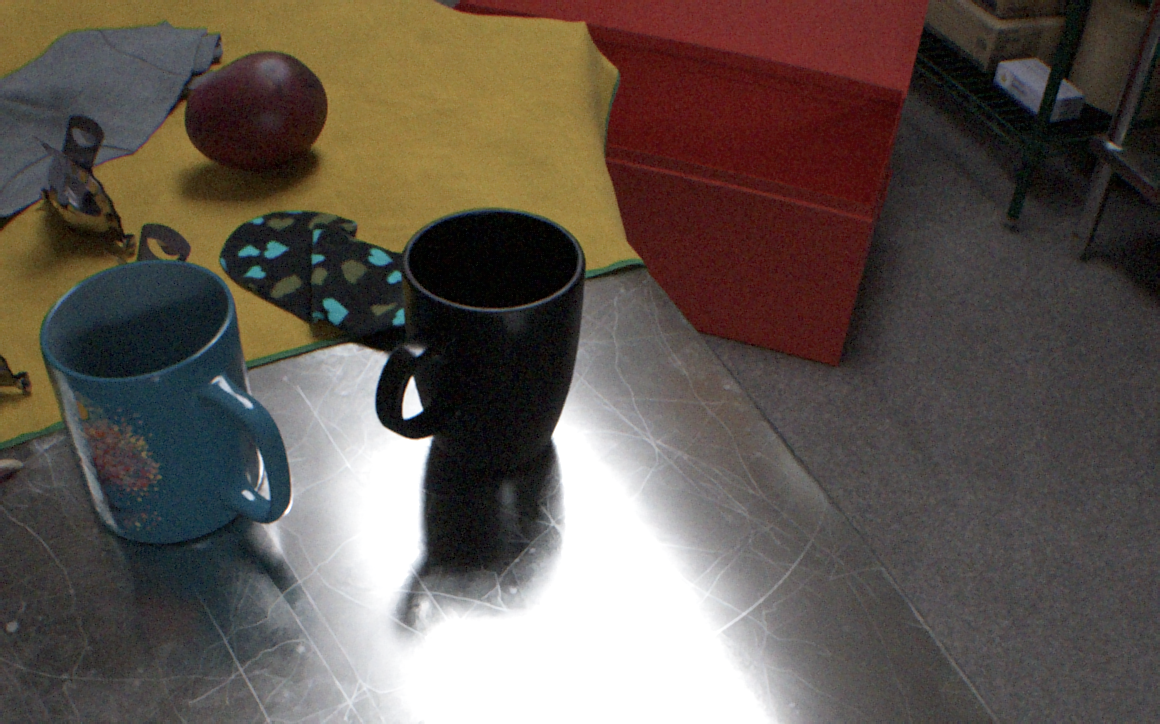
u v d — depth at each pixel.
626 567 0.593
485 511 0.610
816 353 2.001
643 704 0.550
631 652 0.566
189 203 0.750
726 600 0.585
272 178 0.767
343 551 0.592
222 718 0.536
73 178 0.704
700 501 0.620
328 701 0.544
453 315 0.534
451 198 0.759
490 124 0.812
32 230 0.734
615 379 0.668
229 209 0.747
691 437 0.645
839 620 0.582
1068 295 2.177
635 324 0.696
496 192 0.764
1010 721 1.629
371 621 0.569
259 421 0.525
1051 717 1.636
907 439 1.923
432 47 0.875
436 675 0.554
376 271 0.704
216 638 0.560
